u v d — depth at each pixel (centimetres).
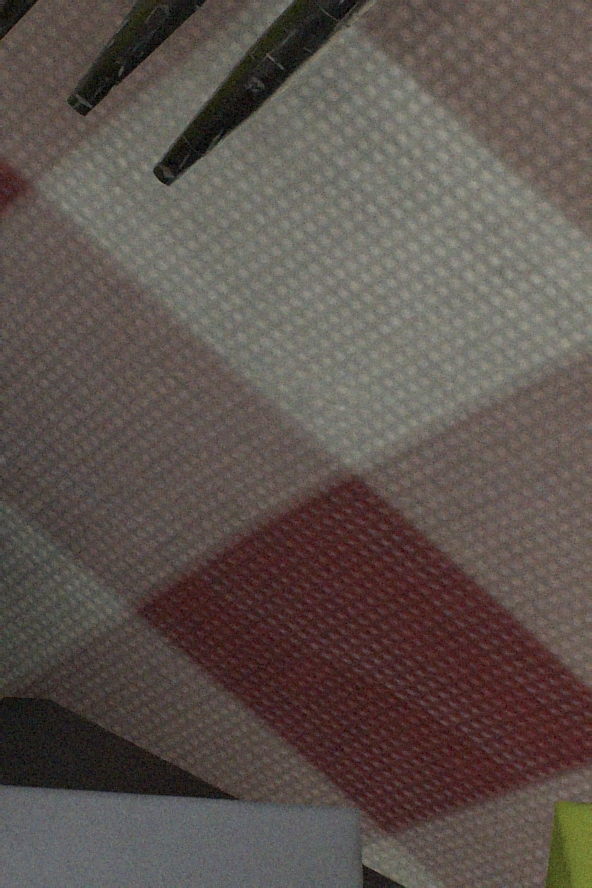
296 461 15.2
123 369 15.4
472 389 14.0
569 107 12.3
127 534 16.6
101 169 14.3
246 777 18.0
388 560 15.4
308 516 15.5
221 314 14.6
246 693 17.2
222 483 15.7
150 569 16.8
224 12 13.0
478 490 14.6
